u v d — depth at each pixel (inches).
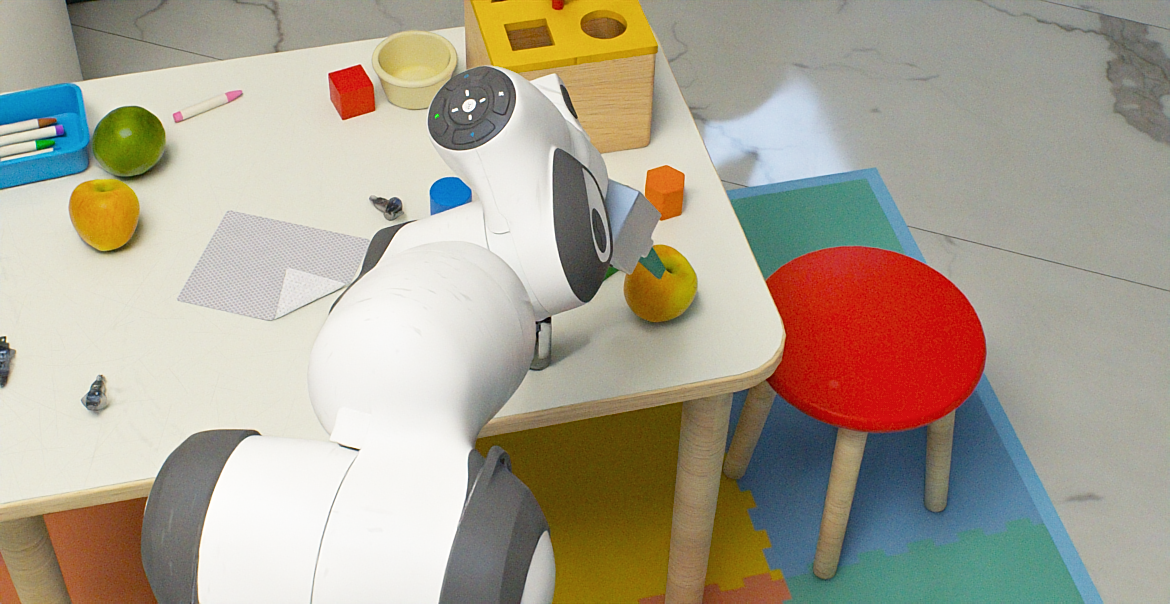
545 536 35.16
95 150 68.02
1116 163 101.15
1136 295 93.72
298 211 68.31
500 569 33.63
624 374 62.85
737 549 81.37
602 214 49.77
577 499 83.19
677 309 63.27
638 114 69.93
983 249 95.91
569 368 62.99
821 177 99.58
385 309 35.99
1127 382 89.35
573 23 68.46
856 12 110.51
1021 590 80.02
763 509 83.01
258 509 34.21
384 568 33.61
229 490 34.53
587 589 79.64
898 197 98.66
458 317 36.70
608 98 68.93
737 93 104.65
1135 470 85.34
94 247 65.92
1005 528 82.47
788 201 97.87
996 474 84.73
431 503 34.28
